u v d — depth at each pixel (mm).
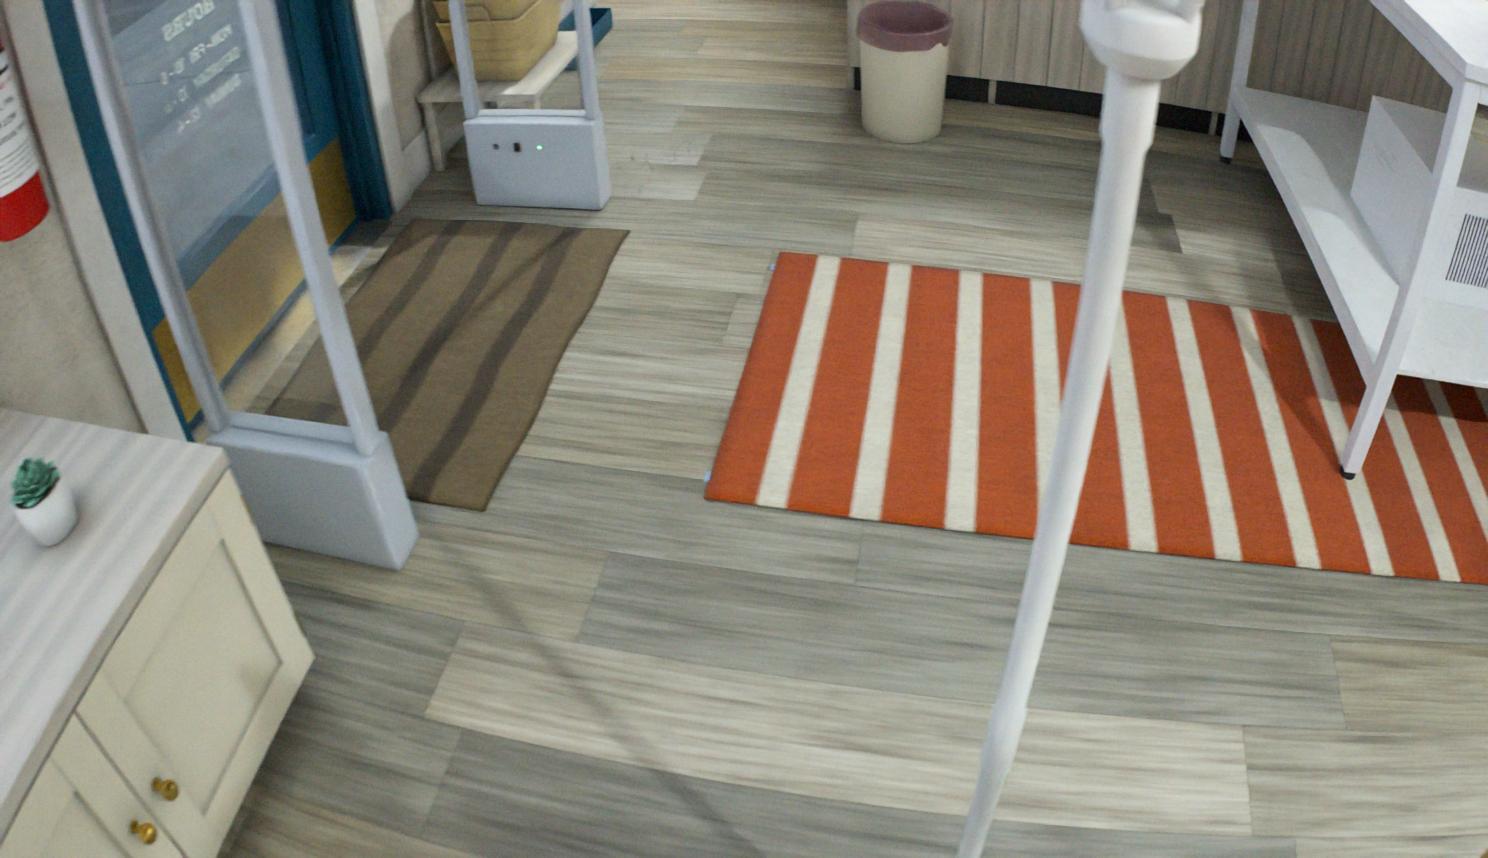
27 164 1166
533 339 2070
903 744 1363
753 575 1601
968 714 1391
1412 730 1273
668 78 3058
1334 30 2403
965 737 1364
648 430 1861
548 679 1467
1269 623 1458
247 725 1253
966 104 2857
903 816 1280
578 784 1336
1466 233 1596
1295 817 1206
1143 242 2285
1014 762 1327
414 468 1801
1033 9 2635
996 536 1635
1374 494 1639
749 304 2137
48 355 1390
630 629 1531
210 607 1170
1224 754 1297
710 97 2933
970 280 2165
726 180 2542
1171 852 1198
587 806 1310
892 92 2578
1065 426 539
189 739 1125
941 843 1247
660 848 1262
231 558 1204
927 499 1695
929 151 2632
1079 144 2665
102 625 958
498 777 1344
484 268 2288
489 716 1419
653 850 1260
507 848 1263
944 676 1442
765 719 1405
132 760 1001
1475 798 1164
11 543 1051
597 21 3446
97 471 1146
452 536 1684
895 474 1742
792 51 3189
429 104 2561
